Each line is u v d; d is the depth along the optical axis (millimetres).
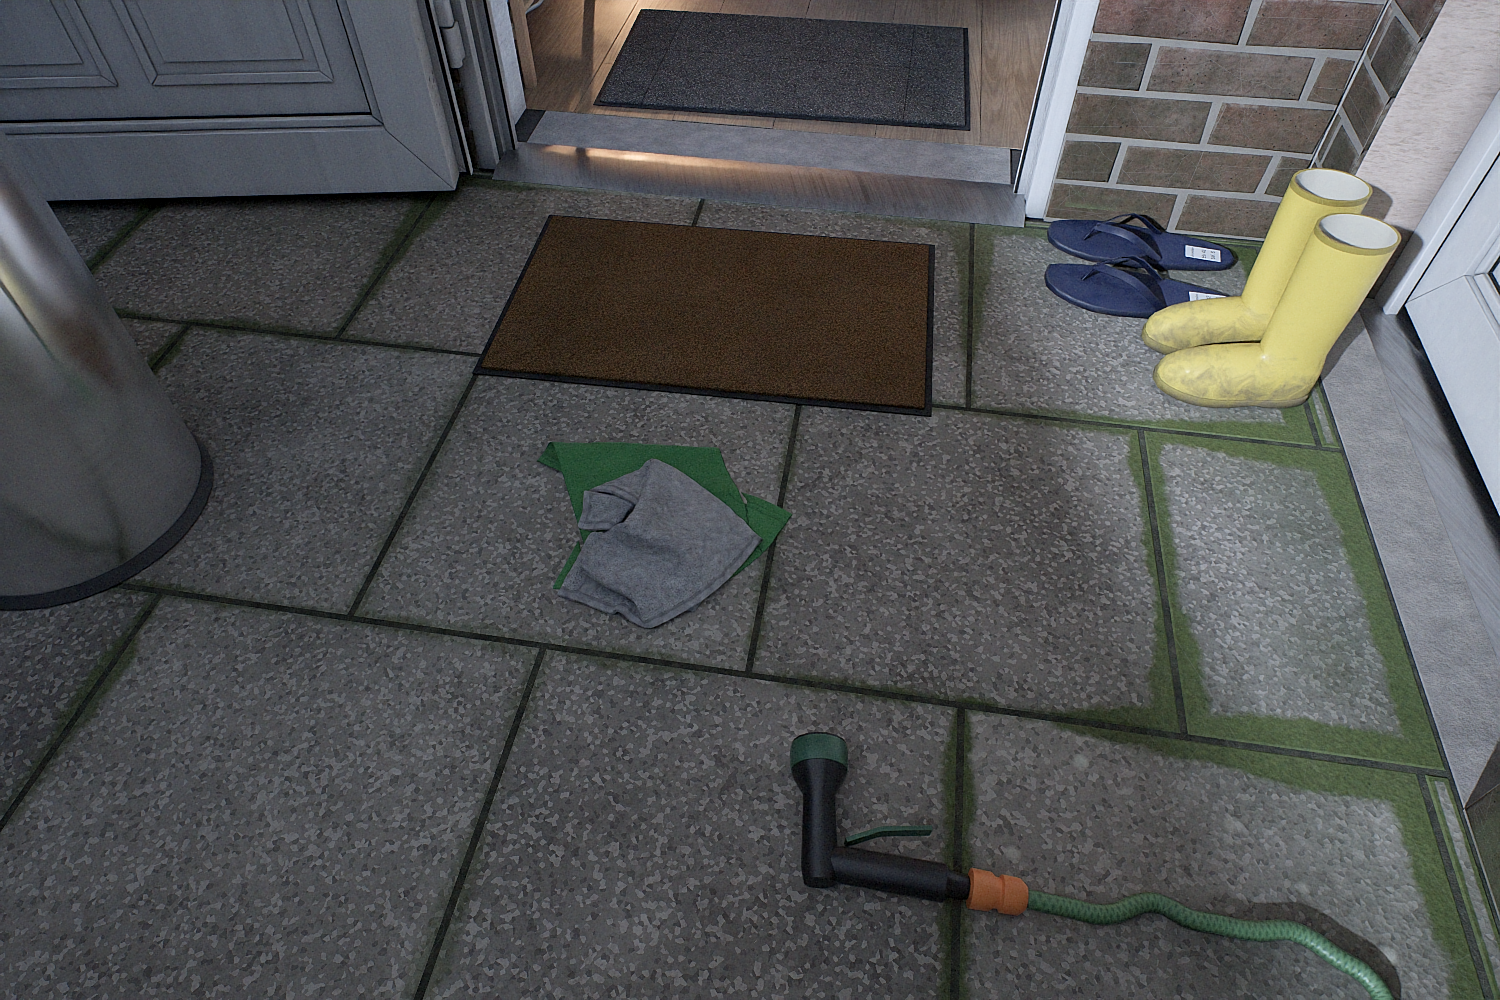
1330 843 919
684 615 1088
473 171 1706
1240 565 1135
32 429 959
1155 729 997
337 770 965
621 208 1626
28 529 1017
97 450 1026
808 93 1874
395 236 1572
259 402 1316
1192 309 1347
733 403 1315
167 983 837
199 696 1020
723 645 1062
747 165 1704
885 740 988
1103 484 1218
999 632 1073
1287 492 1210
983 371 1358
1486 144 1234
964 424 1288
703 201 1644
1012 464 1241
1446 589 1112
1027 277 1502
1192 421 1293
